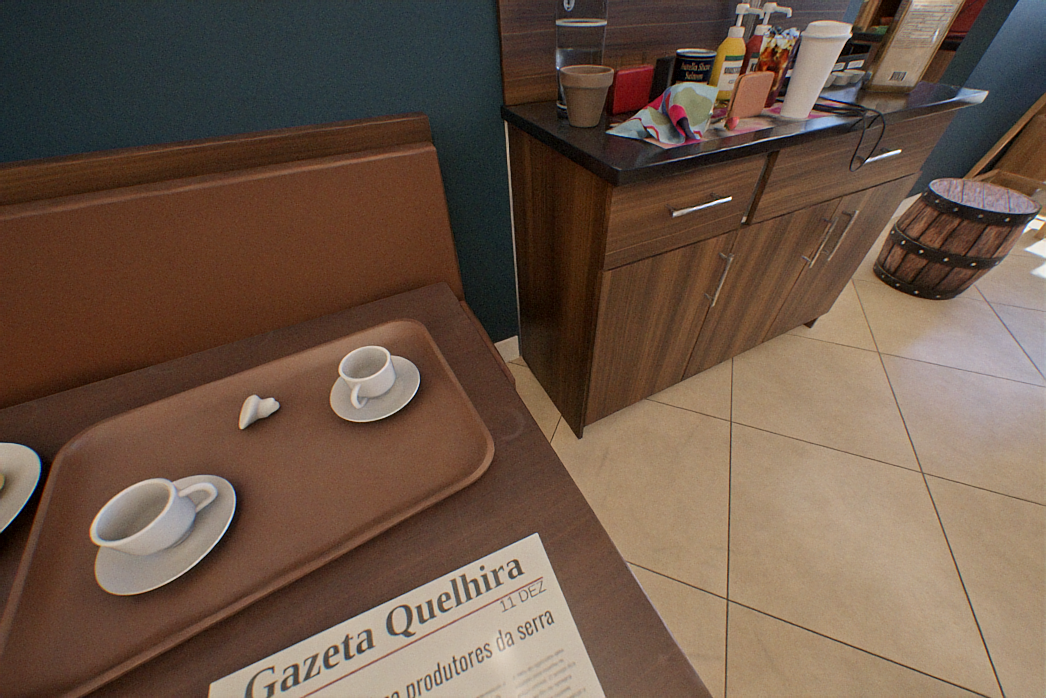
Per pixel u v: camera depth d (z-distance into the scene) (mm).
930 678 886
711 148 736
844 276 1501
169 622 338
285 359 543
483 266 1267
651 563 1060
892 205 1304
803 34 798
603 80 760
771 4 919
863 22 3812
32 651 320
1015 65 2075
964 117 2169
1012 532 1116
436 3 800
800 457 1290
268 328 950
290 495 420
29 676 309
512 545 380
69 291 729
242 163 775
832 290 1534
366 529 389
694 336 1220
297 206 818
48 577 358
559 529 398
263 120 788
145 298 792
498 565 367
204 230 768
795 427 1376
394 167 858
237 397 518
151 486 368
